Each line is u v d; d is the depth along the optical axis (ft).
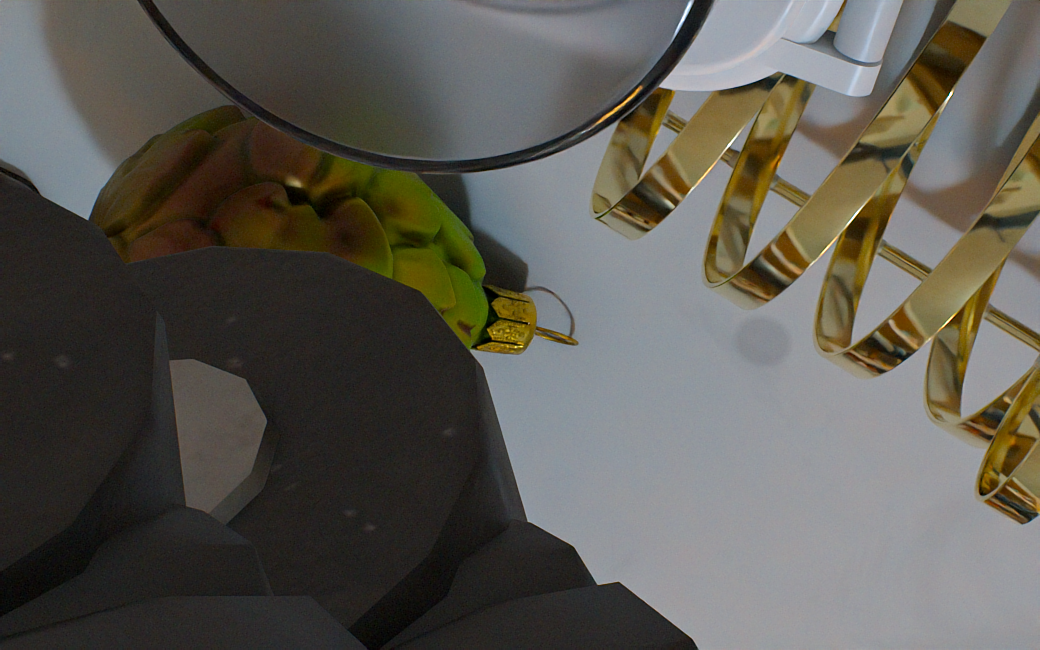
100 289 0.188
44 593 0.169
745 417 1.926
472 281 1.836
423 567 0.234
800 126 1.807
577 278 1.904
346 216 1.734
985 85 1.761
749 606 2.003
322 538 0.238
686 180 1.554
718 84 1.145
